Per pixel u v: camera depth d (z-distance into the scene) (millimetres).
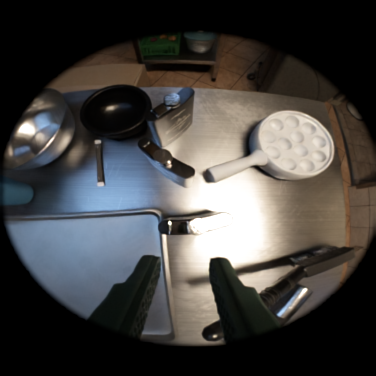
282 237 293
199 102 338
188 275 278
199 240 289
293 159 280
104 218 288
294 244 291
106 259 276
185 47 1163
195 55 1145
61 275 267
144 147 211
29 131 306
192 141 321
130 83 753
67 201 294
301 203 305
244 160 269
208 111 334
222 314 58
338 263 228
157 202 299
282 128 291
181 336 255
